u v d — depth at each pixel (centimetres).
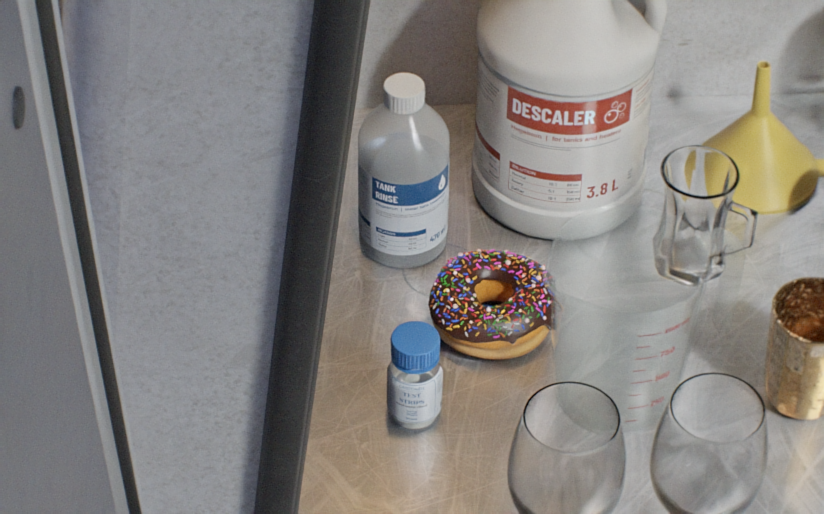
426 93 184.8
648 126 170.2
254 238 106.1
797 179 175.6
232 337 111.1
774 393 156.3
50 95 73.9
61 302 69.6
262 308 109.7
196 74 98.3
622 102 163.1
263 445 116.3
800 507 151.2
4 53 58.8
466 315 159.8
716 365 162.0
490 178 171.5
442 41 180.8
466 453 155.2
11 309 60.4
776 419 157.8
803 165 176.4
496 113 166.2
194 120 100.3
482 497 152.0
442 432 156.8
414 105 160.6
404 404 154.3
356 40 96.3
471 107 185.5
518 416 158.0
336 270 169.8
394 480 153.2
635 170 170.7
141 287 108.0
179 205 104.1
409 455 155.1
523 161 167.1
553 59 159.5
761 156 174.4
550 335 164.4
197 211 104.5
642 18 164.2
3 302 59.1
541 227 171.0
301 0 95.7
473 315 159.7
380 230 167.3
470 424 157.4
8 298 59.9
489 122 167.8
